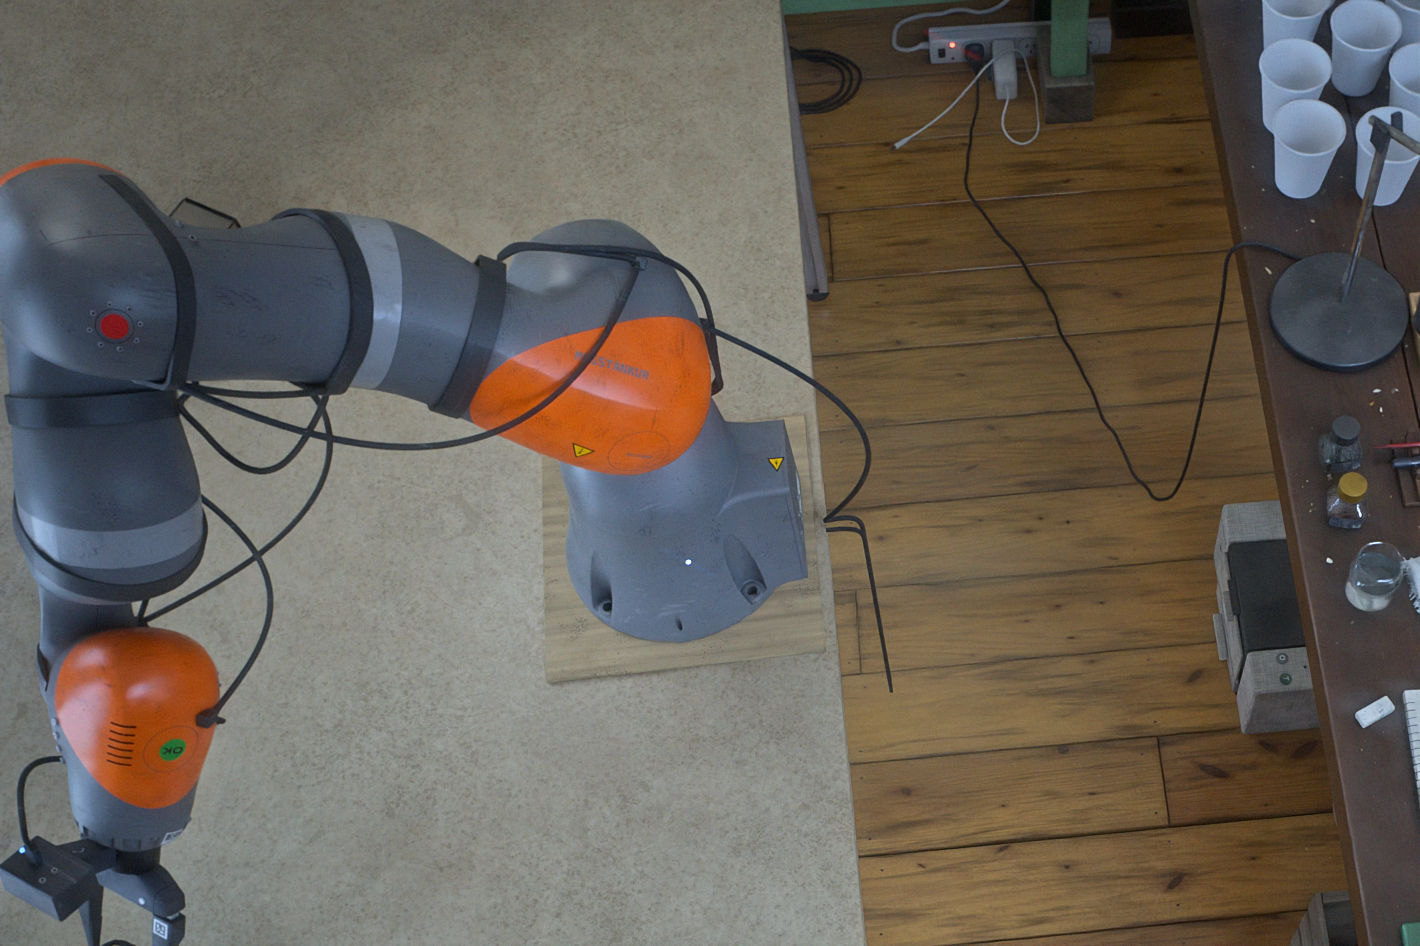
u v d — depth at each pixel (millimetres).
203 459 1870
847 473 2796
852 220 2975
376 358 1319
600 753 1752
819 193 2995
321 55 2074
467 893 1698
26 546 1294
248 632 1796
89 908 1560
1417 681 1880
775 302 1947
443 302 1324
